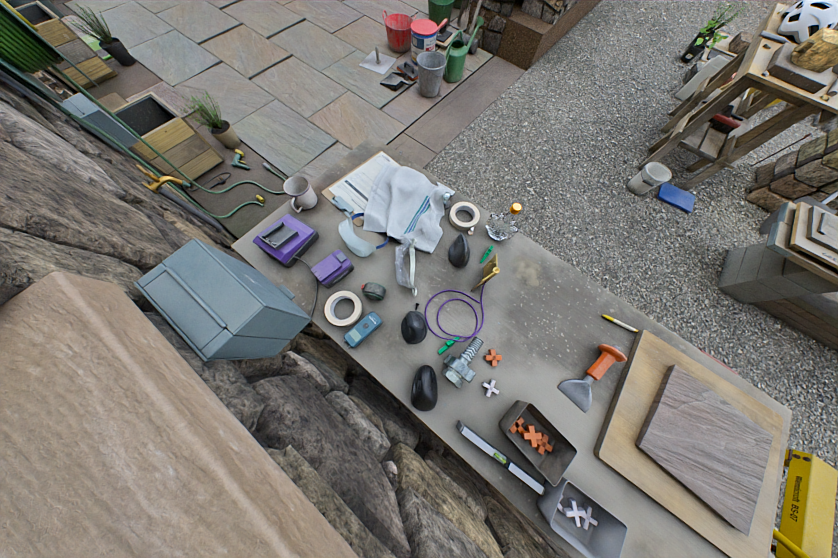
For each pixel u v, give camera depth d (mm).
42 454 172
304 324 483
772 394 1411
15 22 684
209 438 189
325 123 2030
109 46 2055
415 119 2103
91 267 325
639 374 631
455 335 649
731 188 1983
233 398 292
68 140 804
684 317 1557
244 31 2443
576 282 737
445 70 2176
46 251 294
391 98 2159
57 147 601
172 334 314
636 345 664
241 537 161
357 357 630
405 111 2130
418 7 2772
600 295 726
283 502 189
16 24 685
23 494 164
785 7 1598
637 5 3037
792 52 1298
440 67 1961
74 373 191
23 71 761
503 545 599
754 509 521
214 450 184
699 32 2609
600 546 492
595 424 600
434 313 681
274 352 453
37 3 1792
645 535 526
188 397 208
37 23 1808
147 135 1379
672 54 2665
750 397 623
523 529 699
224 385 299
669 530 531
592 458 573
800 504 761
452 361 587
